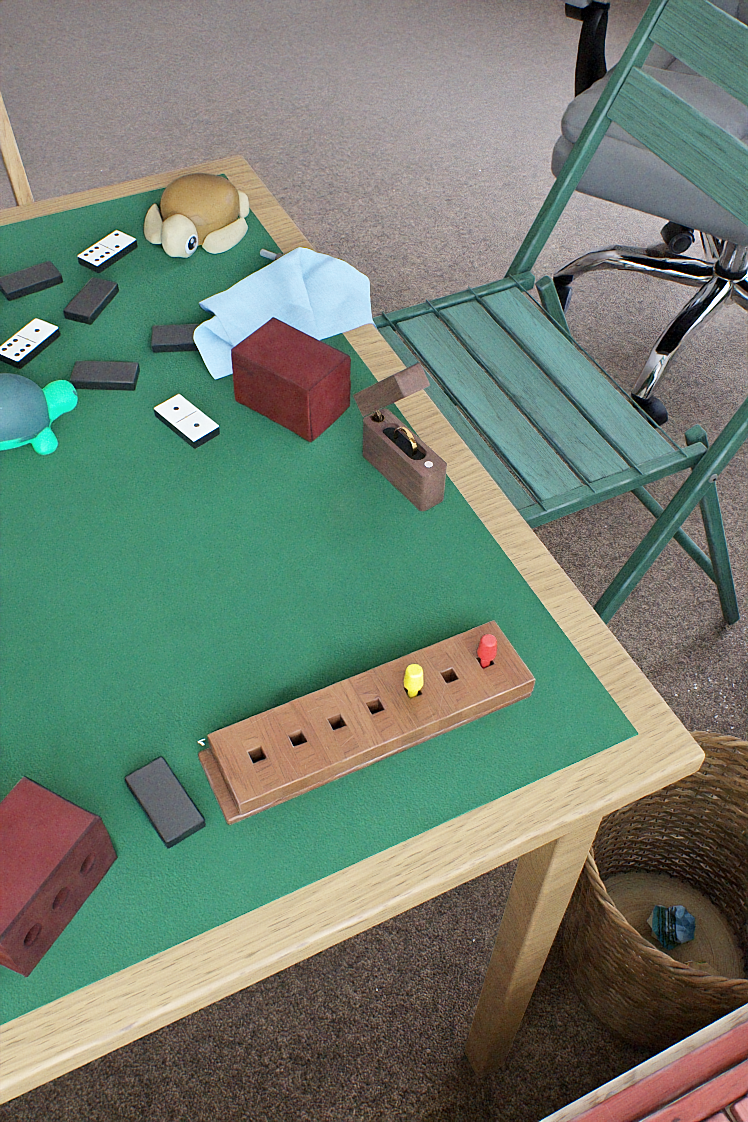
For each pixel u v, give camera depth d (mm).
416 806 614
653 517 1738
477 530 750
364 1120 1164
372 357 868
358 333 887
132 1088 1180
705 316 1850
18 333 863
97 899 576
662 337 1818
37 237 964
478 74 2685
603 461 1150
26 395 769
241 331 872
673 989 1030
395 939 1291
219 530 745
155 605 703
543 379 1233
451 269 2159
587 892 1083
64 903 554
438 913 1312
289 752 612
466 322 1297
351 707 632
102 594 707
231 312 881
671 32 1170
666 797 1219
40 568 721
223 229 956
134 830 602
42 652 677
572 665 679
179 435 801
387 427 770
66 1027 535
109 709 651
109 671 669
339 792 619
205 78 2644
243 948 562
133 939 563
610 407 1206
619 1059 1209
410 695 640
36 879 529
